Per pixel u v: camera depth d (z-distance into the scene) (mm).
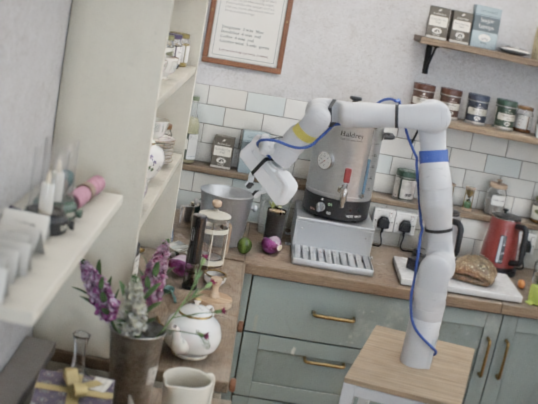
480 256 3262
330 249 3357
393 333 2779
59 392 1729
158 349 1968
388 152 3678
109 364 1984
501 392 3218
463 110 3644
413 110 2418
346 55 3609
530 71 3604
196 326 2201
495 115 3547
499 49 3589
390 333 2775
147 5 1968
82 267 1945
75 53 1993
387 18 3575
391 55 3605
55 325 2128
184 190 3626
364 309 3151
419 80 3623
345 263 3210
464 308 3147
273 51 3602
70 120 2025
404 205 3611
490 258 3463
